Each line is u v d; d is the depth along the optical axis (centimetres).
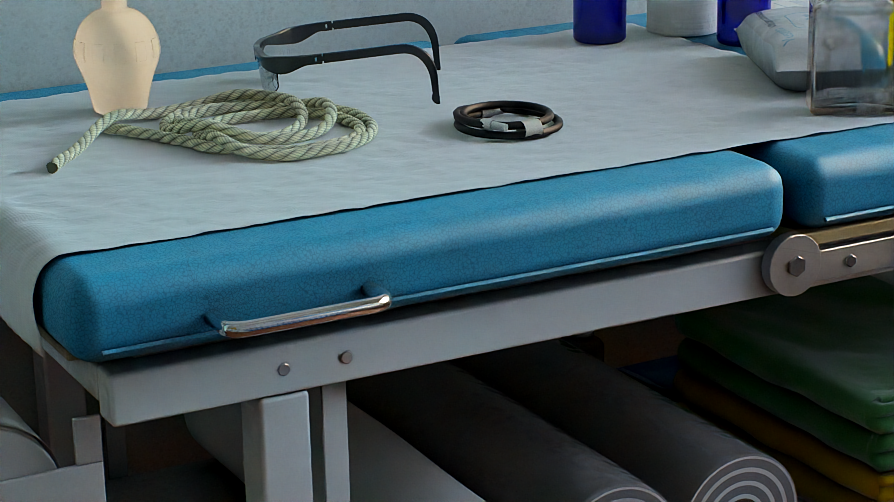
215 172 165.8
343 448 157.3
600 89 190.6
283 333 151.8
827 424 191.8
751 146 173.3
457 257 152.6
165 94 192.6
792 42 186.7
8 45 199.7
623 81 194.0
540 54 206.4
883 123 177.4
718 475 177.6
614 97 187.8
